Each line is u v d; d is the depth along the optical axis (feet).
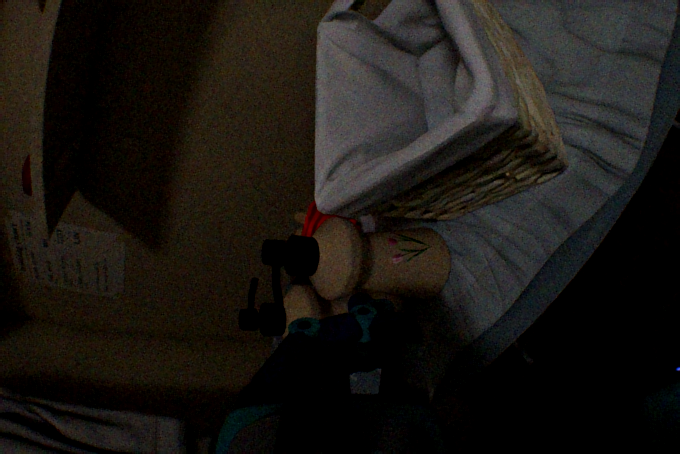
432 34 0.978
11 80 0.919
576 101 0.657
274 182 1.988
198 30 1.290
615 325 2.250
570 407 2.372
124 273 1.896
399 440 0.193
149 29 1.178
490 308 0.793
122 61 1.203
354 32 0.991
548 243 0.686
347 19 0.970
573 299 2.724
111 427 1.139
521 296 0.730
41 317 1.742
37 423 0.886
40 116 0.757
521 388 2.943
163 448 1.226
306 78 1.670
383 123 0.893
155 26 1.183
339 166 0.801
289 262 0.751
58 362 1.606
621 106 0.545
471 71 0.421
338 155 0.782
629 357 2.021
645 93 0.488
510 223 0.796
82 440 0.980
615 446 1.528
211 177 1.791
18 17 0.774
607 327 2.319
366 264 0.755
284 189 2.048
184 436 1.351
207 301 2.367
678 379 0.584
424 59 1.073
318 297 0.888
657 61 0.451
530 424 2.220
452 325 0.888
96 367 1.803
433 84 1.047
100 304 1.945
